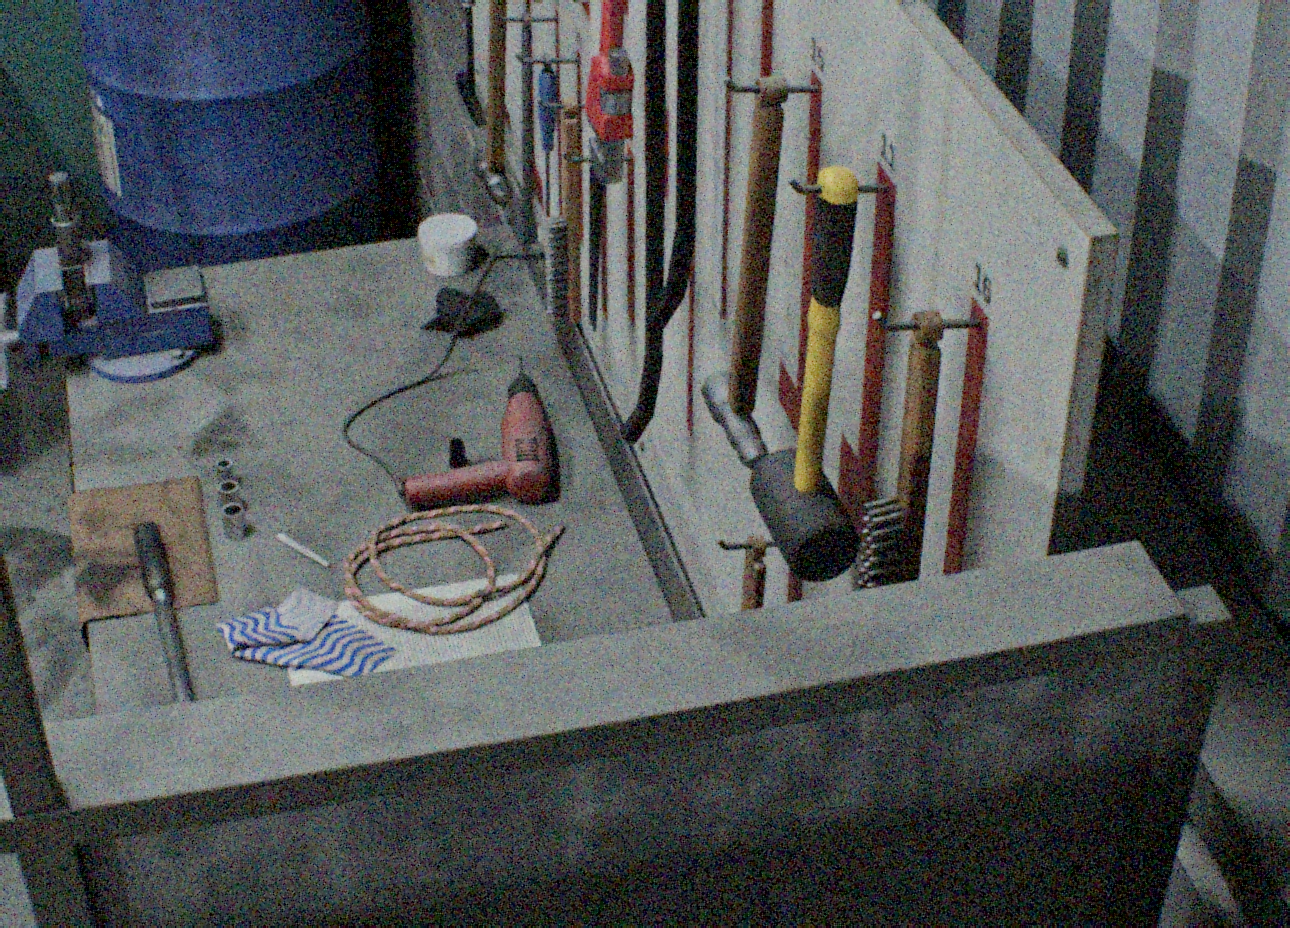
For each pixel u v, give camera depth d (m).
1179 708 1.183
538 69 2.674
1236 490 1.404
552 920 1.177
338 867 1.113
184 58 3.920
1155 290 1.522
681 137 1.854
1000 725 1.173
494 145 2.765
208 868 1.092
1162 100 1.435
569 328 3.024
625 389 2.454
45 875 1.049
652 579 2.710
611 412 2.835
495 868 1.141
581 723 1.078
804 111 1.647
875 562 1.441
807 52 1.616
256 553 2.751
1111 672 1.171
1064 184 1.220
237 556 2.747
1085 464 1.271
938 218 1.403
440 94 3.989
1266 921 1.207
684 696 1.093
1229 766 1.268
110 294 2.984
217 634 2.629
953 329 1.408
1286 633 1.393
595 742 1.084
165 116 4.002
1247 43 1.286
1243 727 1.295
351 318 3.176
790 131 1.691
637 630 1.133
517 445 2.831
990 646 1.120
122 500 2.830
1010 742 1.183
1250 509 1.387
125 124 4.060
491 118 2.743
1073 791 1.223
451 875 1.136
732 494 2.048
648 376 2.119
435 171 4.212
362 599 2.664
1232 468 1.453
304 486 2.861
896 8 1.414
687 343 2.133
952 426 1.438
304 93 4.039
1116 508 1.467
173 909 1.103
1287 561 1.360
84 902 1.066
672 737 1.095
